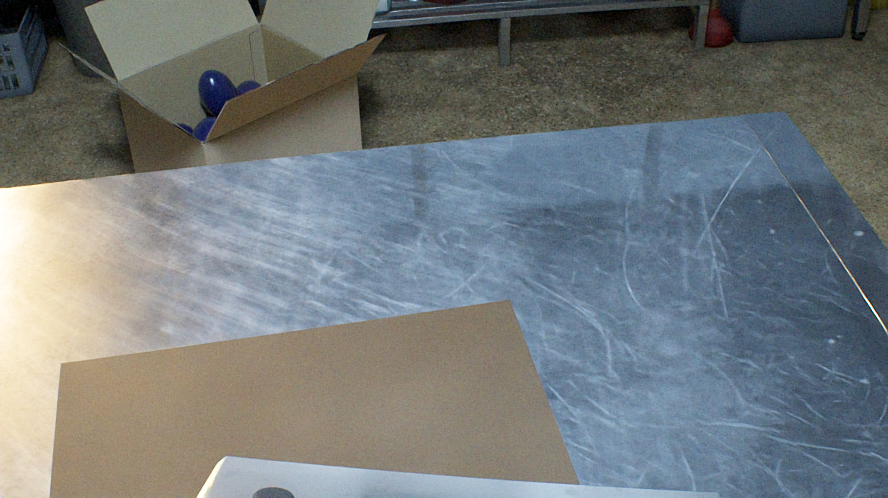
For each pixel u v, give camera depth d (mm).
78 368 827
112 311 886
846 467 732
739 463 741
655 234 952
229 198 1011
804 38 3171
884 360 816
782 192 999
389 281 909
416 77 3014
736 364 820
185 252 947
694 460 745
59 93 3015
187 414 787
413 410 787
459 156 1058
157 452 758
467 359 829
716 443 757
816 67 3036
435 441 763
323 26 2476
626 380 810
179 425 778
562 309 876
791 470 733
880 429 759
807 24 3141
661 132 1086
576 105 2875
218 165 1056
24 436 773
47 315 883
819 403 783
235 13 2601
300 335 854
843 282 893
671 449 754
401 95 2936
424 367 823
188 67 2545
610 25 3252
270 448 760
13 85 2995
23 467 749
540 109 2862
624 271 913
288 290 903
